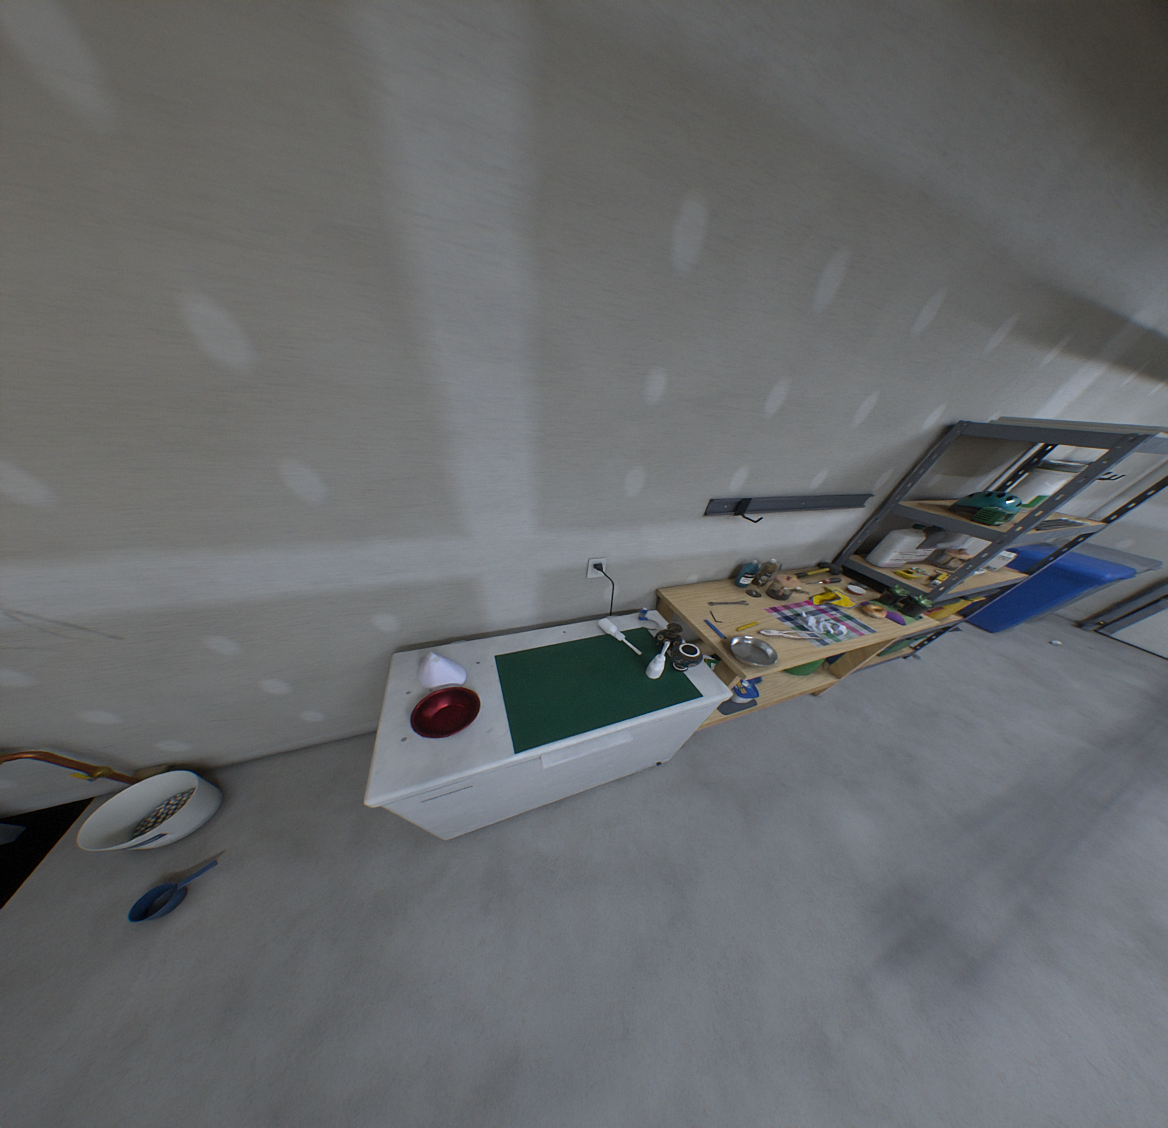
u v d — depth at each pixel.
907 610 1.372
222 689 1.026
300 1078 0.750
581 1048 0.815
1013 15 0.546
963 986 0.958
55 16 0.329
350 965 0.899
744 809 1.333
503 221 0.524
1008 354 1.105
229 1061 0.761
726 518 1.236
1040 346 1.128
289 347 0.546
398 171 0.459
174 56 0.360
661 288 0.656
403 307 0.556
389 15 0.382
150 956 0.884
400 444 0.702
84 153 0.381
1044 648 2.532
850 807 1.374
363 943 0.936
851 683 2.021
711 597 1.388
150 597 0.759
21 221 0.398
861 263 0.746
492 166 0.482
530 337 0.643
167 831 1.038
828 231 0.680
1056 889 1.183
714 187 0.576
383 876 1.064
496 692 0.914
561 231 0.553
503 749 0.772
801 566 1.716
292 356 0.555
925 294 0.851
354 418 0.644
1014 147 0.682
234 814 1.177
